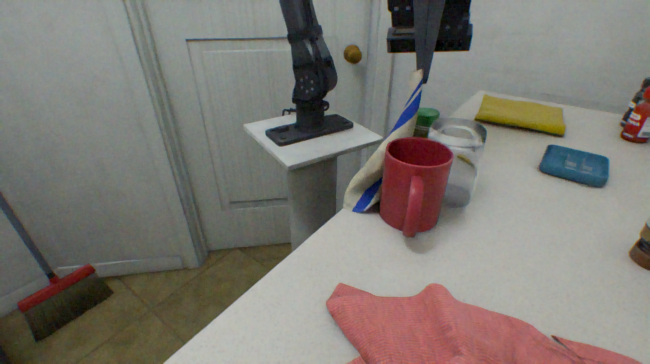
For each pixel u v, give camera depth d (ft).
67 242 4.531
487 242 1.317
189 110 4.086
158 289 4.731
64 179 4.038
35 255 3.860
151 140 3.882
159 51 3.688
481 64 3.320
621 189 1.647
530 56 3.047
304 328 0.995
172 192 4.293
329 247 1.291
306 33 1.906
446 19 1.395
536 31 2.941
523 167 1.833
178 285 4.792
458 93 3.576
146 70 3.518
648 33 2.536
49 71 3.391
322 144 2.161
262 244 5.432
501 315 1.014
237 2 3.545
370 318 0.930
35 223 4.303
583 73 2.871
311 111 2.170
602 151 2.002
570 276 1.170
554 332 0.987
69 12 3.150
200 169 4.539
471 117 2.475
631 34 2.593
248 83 4.025
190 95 3.992
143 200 4.353
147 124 3.775
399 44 1.669
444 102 3.710
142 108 3.672
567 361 0.890
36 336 4.116
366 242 1.316
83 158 3.932
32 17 3.130
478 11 3.140
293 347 0.944
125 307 4.475
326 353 0.930
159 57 3.721
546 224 1.414
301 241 2.692
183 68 3.819
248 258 5.251
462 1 1.350
